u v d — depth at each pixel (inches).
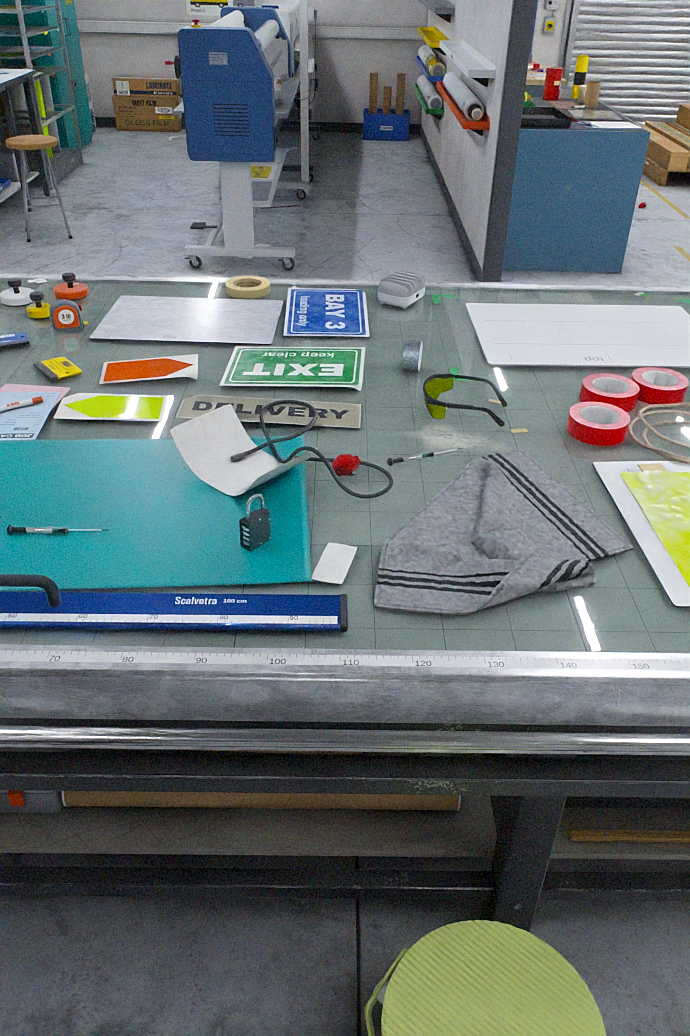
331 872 63.06
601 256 208.12
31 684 44.05
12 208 248.50
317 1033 61.65
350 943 67.27
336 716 45.52
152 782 45.98
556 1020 49.37
